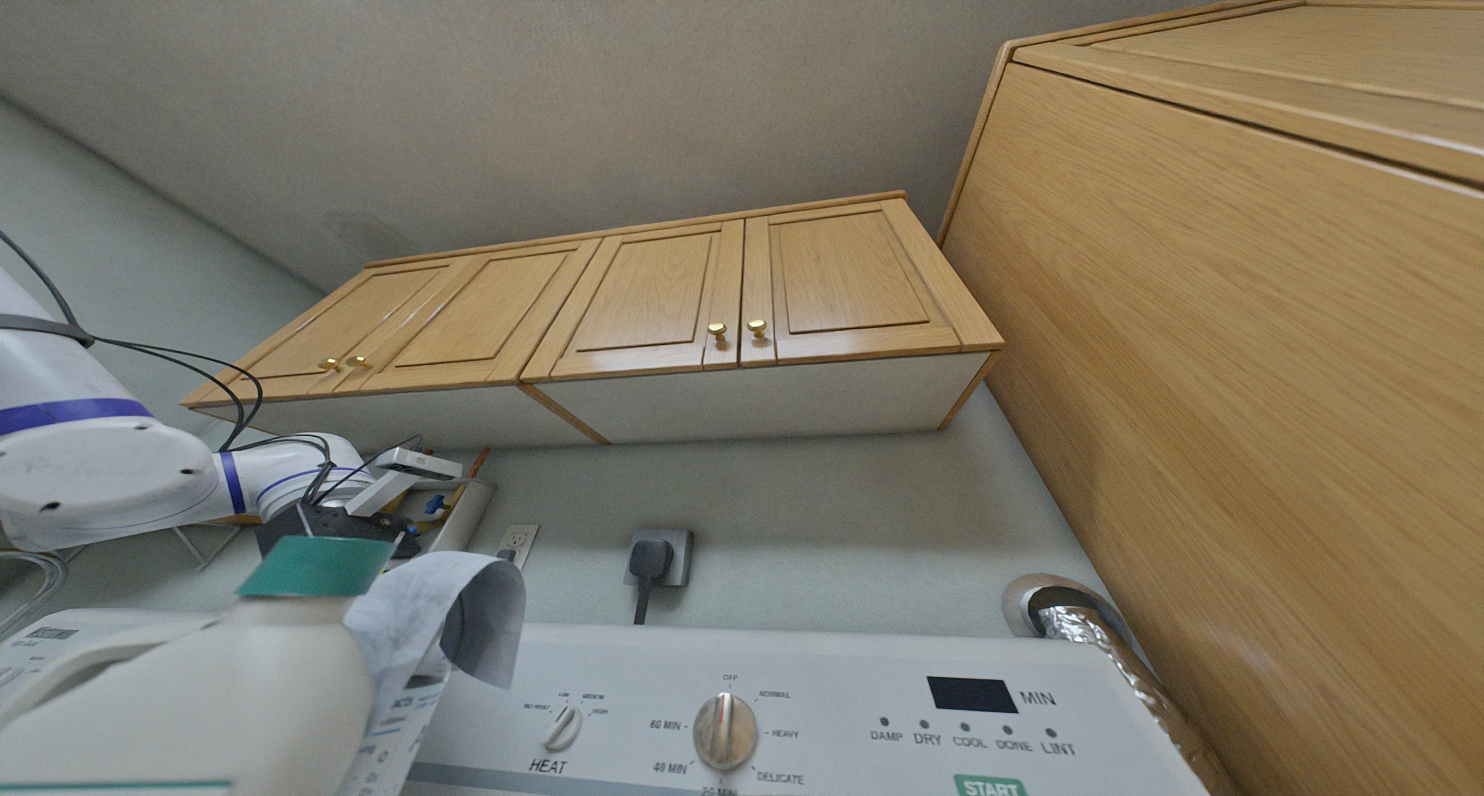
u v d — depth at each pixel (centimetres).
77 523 30.8
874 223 80.5
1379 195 26.3
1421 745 27.0
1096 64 48.2
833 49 81.1
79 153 101.5
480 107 92.1
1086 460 56.3
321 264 138.0
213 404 73.0
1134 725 32.0
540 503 80.3
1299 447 32.0
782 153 100.4
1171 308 41.4
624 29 78.8
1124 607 52.1
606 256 89.4
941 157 100.6
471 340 72.8
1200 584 41.4
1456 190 23.3
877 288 64.1
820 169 104.0
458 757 35.8
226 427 117.2
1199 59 43.5
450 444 90.1
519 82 87.4
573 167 104.7
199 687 20.0
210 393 73.8
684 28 78.5
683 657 41.3
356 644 25.8
